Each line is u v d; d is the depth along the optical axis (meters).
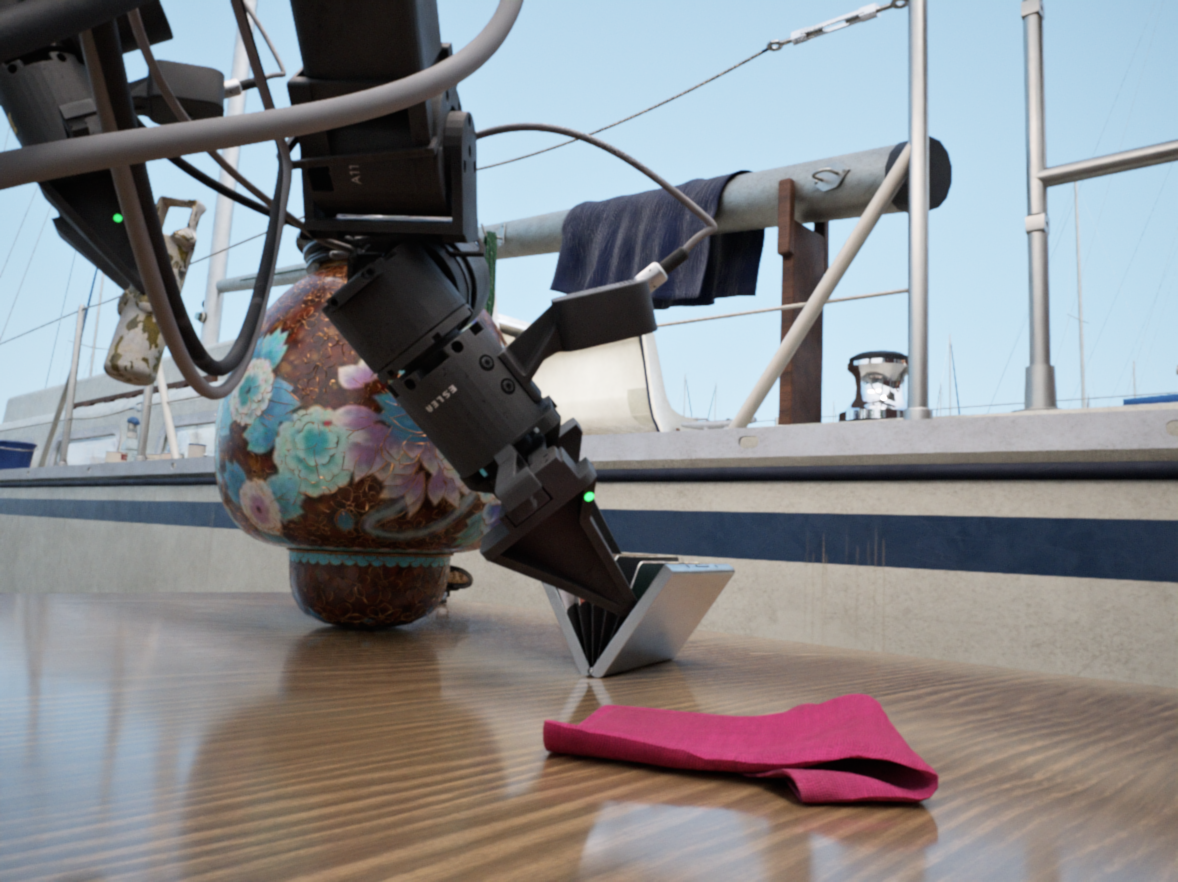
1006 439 0.947
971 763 0.282
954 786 0.253
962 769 0.274
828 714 0.299
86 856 0.167
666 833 0.200
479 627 0.633
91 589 2.503
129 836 0.179
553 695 0.371
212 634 0.513
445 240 0.411
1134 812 0.233
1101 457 0.882
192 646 0.459
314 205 0.412
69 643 0.445
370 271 0.396
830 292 1.146
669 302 1.767
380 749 0.264
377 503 0.517
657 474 1.204
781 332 1.331
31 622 0.521
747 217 1.457
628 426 4.300
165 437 3.362
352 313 0.402
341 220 0.404
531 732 0.298
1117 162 1.025
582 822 0.205
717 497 1.148
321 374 0.519
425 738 0.281
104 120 0.162
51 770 0.222
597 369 4.287
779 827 0.208
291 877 0.163
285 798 0.211
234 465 0.535
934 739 0.318
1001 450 0.949
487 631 0.609
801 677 0.461
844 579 1.026
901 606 0.981
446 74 0.135
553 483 0.375
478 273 0.476
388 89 0.127
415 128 0.368
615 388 4.204
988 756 0.294
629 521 1.232
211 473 2.066
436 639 0.548
